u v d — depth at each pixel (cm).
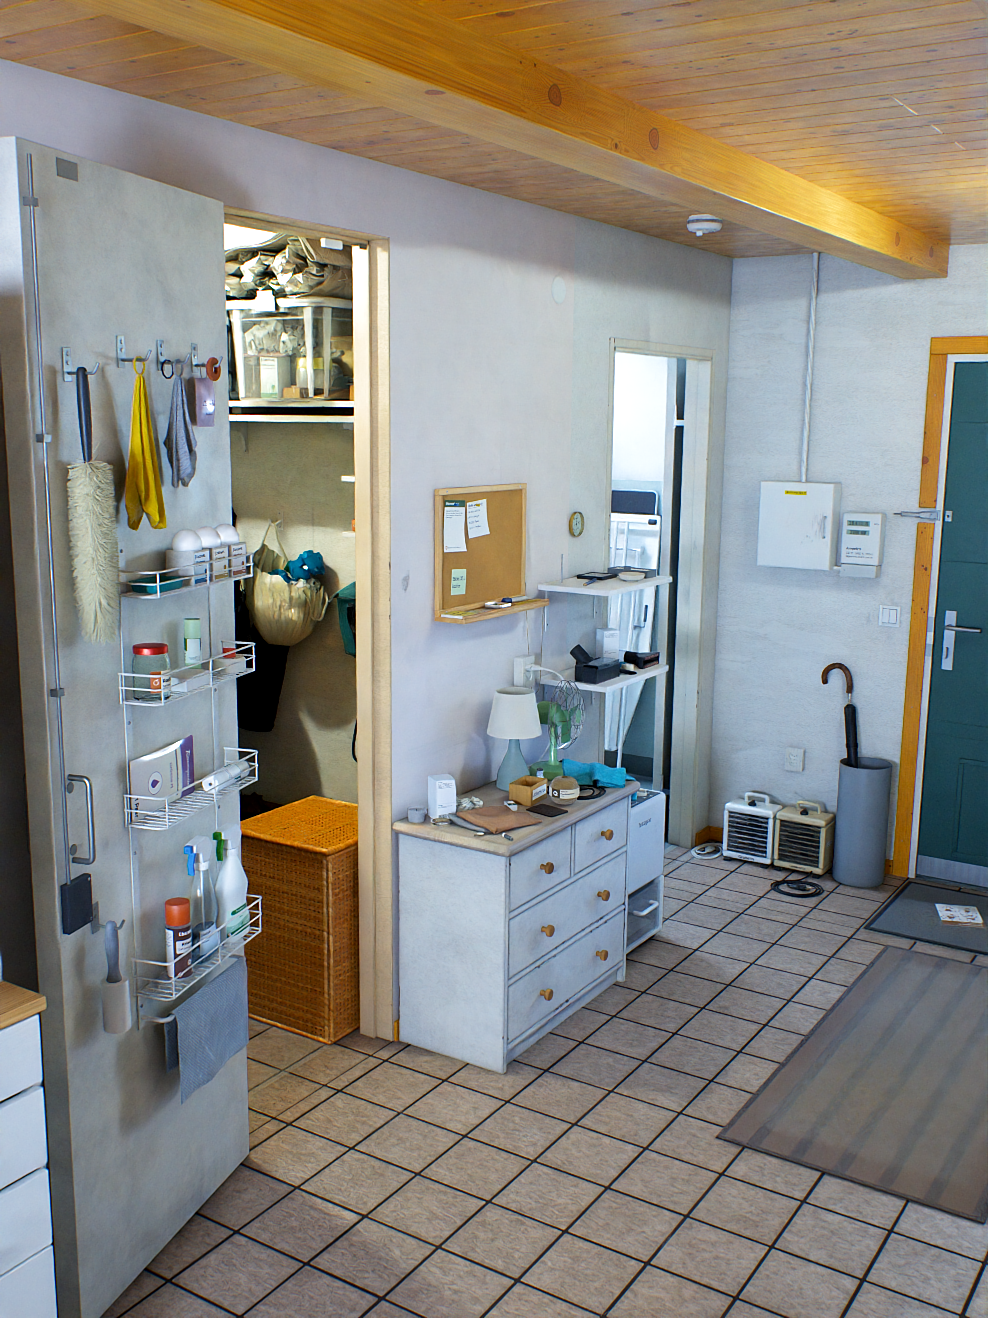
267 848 382.2
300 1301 270.7
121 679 255.7
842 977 431.0
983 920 479.3
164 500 266.0
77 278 233.8
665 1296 273.5
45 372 227.0
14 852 262.4
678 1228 296.7
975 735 503.9
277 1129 335.8
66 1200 253.1
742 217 344.5
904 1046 382.8
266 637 420.1
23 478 226.6
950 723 508.3
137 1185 274.1
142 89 261.5
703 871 530.6
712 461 531.3
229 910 291.2
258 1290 274.0
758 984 425.0
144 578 257.6
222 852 288.1
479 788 403.7
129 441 252.7
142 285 253.3
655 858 452.3
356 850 380.9
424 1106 347.7
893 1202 307.2
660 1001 411.8
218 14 174.2
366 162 329.5
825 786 539.6
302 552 431.1
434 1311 268.1
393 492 354.3
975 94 258.5
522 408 404.7
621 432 648.8
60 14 212.8
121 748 257.3
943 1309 270.5
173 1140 287.1
